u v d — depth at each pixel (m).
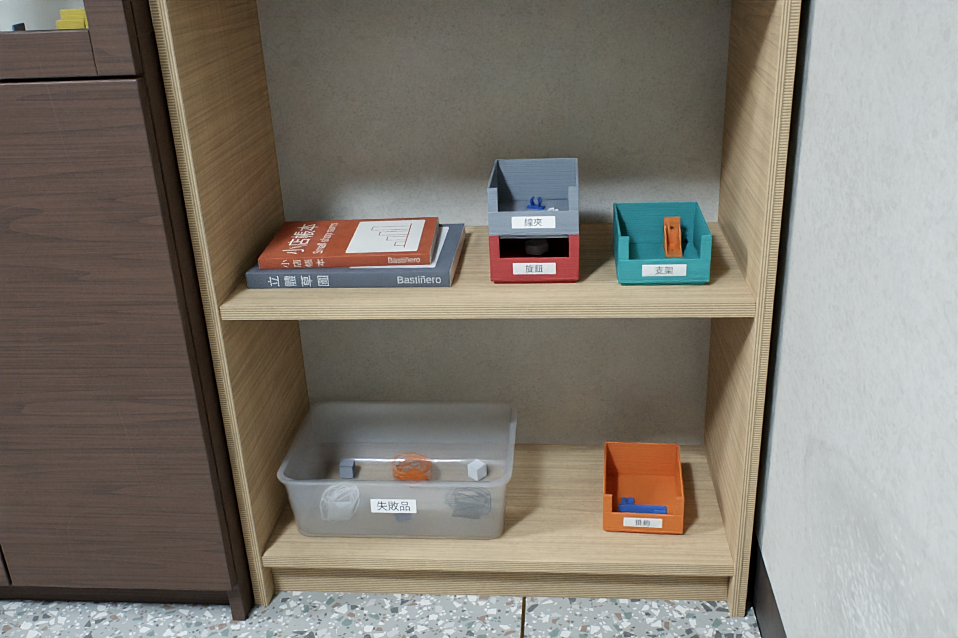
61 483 1.150
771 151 0.963
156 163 0.981
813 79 0.913
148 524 1.165
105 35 0.922
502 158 1.288
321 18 1.232
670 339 1.378
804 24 0.947
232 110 1.141
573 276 1.103
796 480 0.989
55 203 0.999
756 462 1.114
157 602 1.282
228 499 1.182
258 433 1.231
